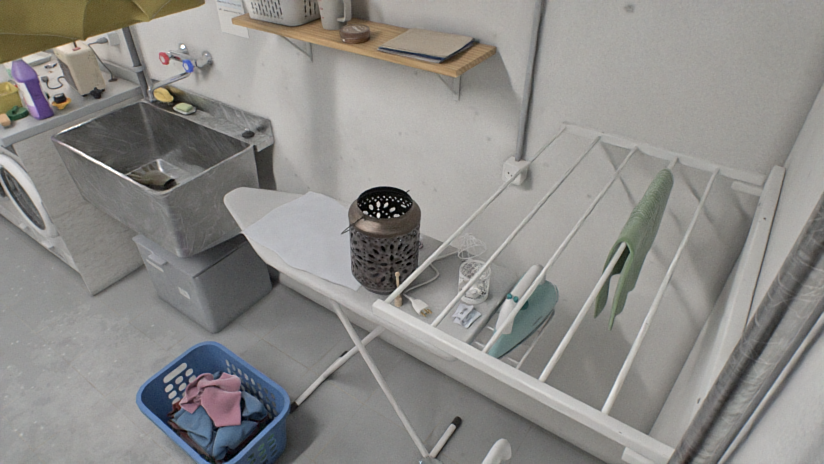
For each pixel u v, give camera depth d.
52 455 1.962
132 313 2.540
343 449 1.972
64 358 2.327
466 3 1.308
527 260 1.632
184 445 1.711
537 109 1.345
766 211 0.871
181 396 2.046
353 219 1.266
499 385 2.053
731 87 1.062
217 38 1.964
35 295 2.646
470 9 1.310
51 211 2.322
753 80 1.032
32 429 2.049
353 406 2.118
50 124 2.191
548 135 1.365
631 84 1.176
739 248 1.222
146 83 2.406
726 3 0.993
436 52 1.247
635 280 1.019
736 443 0.453
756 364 0.234
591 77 1.221
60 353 2.349
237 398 1.851
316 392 2.173
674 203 1.260
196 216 1.909
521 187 1.502
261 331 2.439
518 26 1.260
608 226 1.400
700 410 0.274
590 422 0.603
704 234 1.255
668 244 1.325
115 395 2.171
